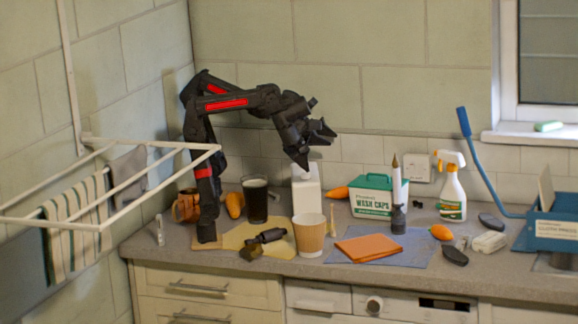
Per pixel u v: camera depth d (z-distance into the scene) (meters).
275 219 3.663
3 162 3.003
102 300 3.495
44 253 2.797
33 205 3.137
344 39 3.704
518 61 3.651
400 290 3.287
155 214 3.765
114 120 3.495
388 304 3.313
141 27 3.610
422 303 3.268
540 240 3.243
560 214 3.195
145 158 3.166
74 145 3.303
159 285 3.596
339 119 3.803
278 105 3.329
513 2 3.567
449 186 3.505
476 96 3.591
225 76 3.921
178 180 3.898
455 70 3.591
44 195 3.182
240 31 3.842
